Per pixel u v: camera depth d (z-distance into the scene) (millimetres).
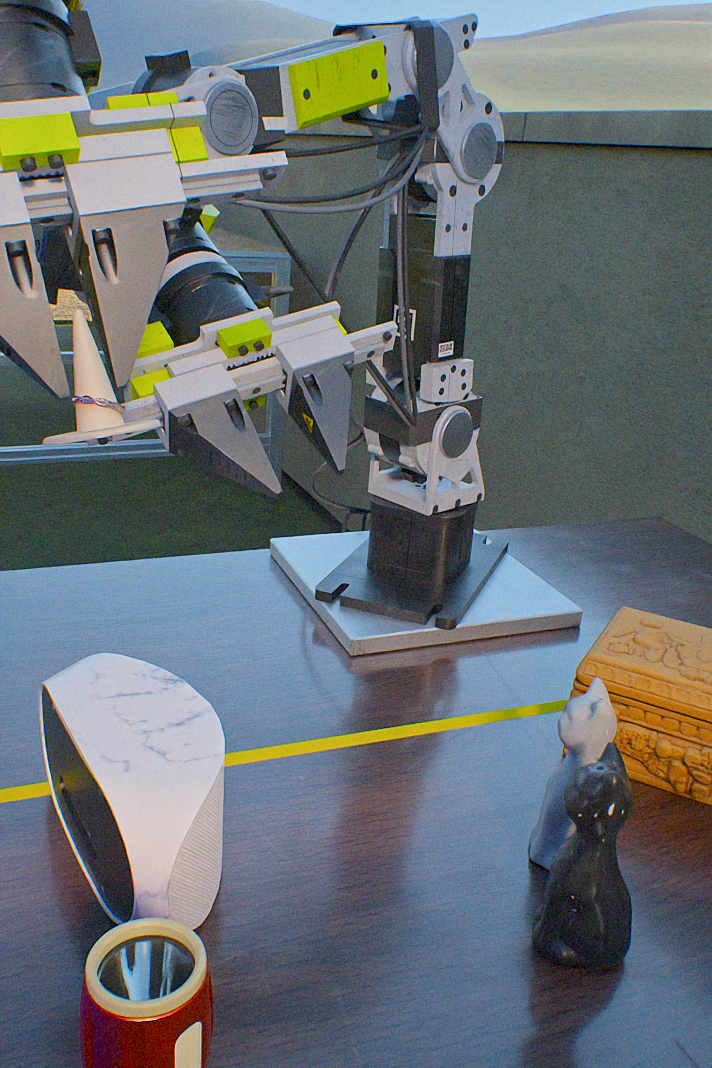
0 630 794
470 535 917
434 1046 450
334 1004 469
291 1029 453
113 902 502
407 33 680
